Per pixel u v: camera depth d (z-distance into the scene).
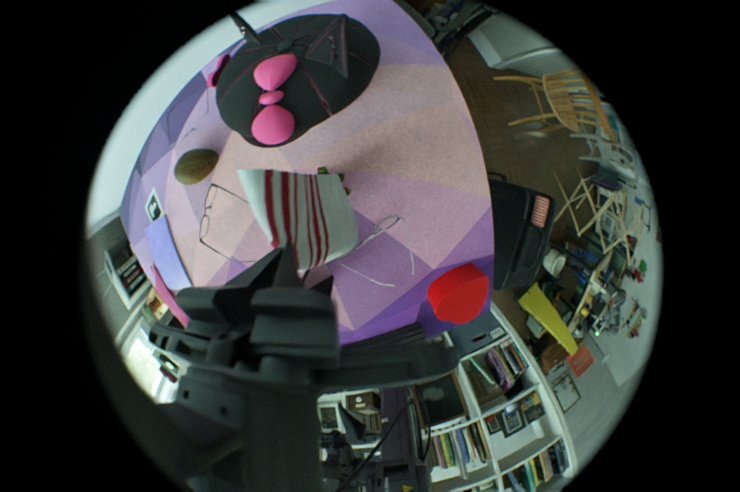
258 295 0.053
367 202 0.302
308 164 0.257
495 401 0.681
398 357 0.068
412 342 0.479
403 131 0.238
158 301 0.777
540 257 0.572
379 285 0.398
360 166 0.267
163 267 0.300
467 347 0.873
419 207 0.312
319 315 0.057
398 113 0.219
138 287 0.623
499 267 0.637
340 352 0.068
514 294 1.613
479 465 1.333
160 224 0.238
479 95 0.658
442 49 0.419
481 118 0.763
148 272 0.306
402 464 0.146
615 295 0.605
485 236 0.352
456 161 0.266
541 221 0.414
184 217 0.258
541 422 0.384
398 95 0.200
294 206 0.117
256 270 0.086
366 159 0.262
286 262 0.095
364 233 0.332
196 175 0.182
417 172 0.278
